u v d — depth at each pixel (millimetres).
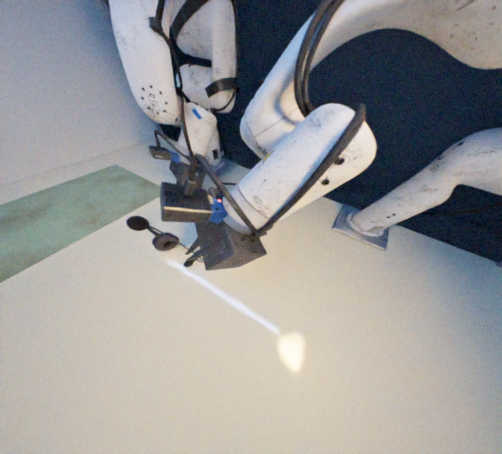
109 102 560
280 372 260
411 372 274
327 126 91
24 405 218
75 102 498
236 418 225
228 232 153
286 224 474
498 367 289
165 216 114
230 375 253
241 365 262
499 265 433
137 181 544
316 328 305
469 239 1522
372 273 392
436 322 330
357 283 372
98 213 441
